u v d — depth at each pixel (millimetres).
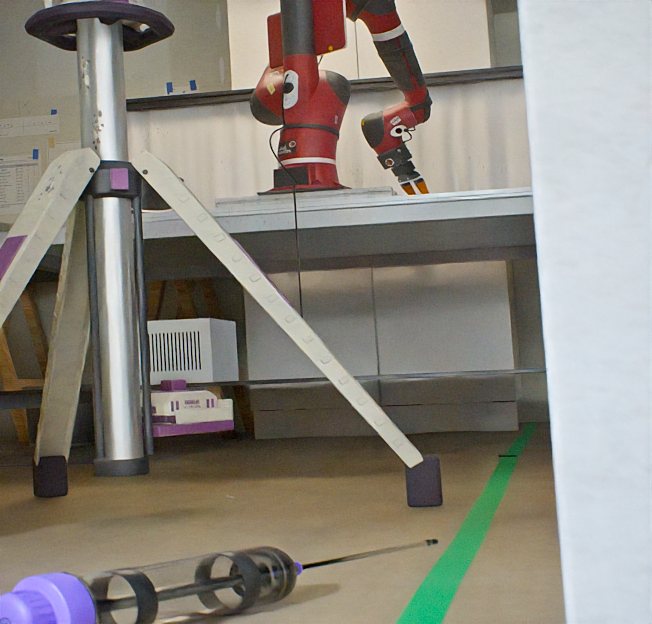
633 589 481
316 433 3998
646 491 483
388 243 3544
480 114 3897
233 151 4041
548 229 497
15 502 2142
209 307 4564
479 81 3886
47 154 4882
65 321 2089
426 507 1784
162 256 3636
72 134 4870
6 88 4937
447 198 2713
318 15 2878
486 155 3878
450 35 3977
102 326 1835
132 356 1838
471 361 3887
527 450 2929
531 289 4495
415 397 3911
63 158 1815
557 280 495
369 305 3961
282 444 3654
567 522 488
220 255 1832
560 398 491
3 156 4918
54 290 4836
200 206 1840
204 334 3081
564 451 490
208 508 1902
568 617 486
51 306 4833
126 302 1838
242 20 4111
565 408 491
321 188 2762
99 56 1864
